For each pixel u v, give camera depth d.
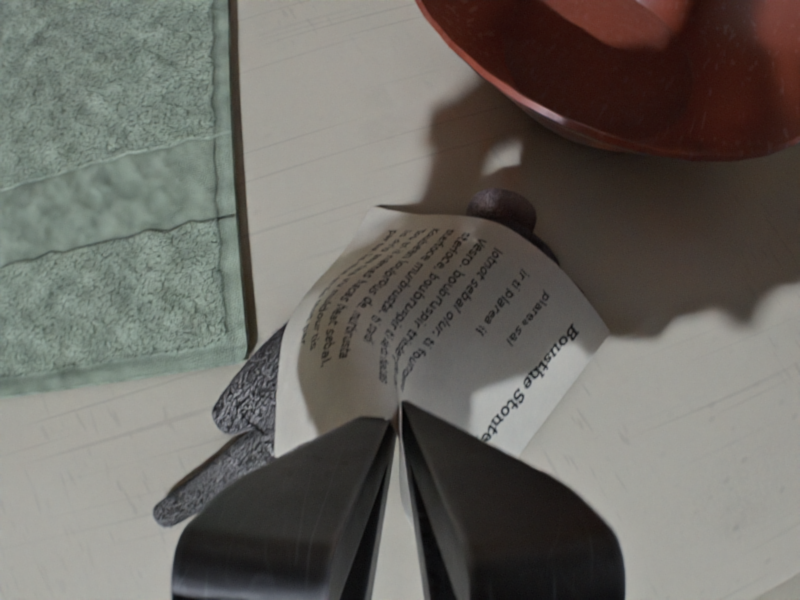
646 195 0.202
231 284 0.194
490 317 0.169
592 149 0.207
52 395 0.190
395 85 0.216
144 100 0.214
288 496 0.083
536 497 0.083
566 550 0.068
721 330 0.189
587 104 0.208
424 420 0.125
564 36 0.216
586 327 0.180
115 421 0.187
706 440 0.180
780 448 0.177
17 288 0.196
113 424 0.187
